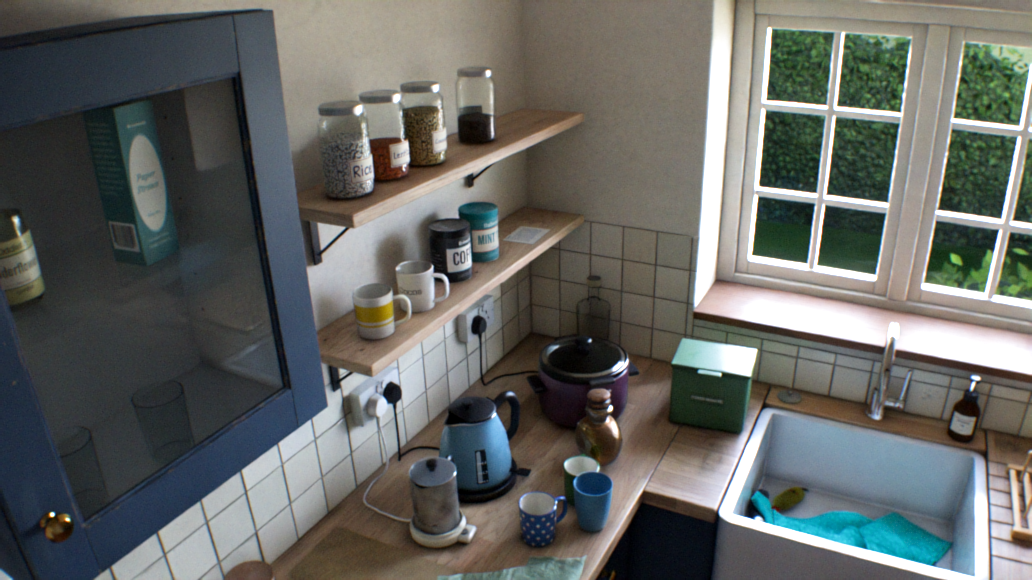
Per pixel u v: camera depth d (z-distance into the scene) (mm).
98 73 733
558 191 2266
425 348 1945
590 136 2148
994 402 1855
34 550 749
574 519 1663
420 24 1693
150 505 889
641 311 2276
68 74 703
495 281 1794
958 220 1985
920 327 2027
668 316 2237
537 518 1545
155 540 1257
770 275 2311
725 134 2176
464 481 1716
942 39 1814
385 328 1507
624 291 2282
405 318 1529
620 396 1967
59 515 746
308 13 1380
